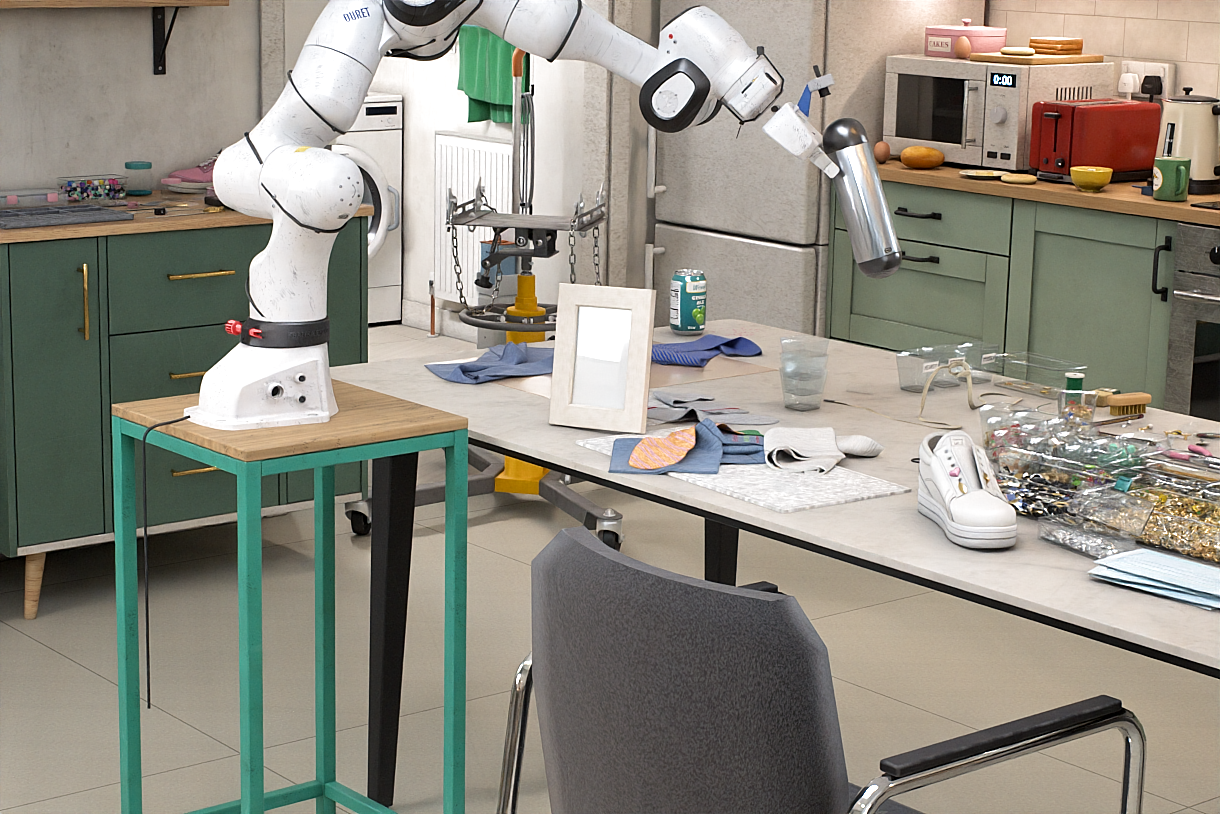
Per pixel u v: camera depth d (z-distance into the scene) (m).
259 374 3.333
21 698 4.571
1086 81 5.923
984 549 2.889
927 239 5.872
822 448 3.333
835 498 3.110
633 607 2.456
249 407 3.332
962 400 3.785
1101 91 5.966
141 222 5.014
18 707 4.519
